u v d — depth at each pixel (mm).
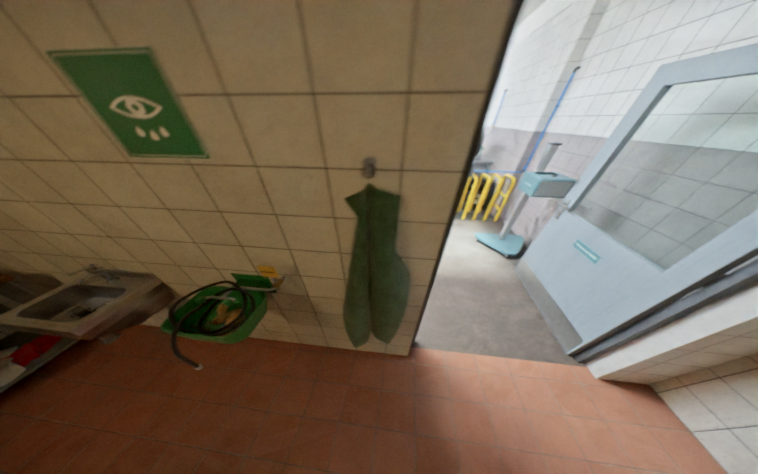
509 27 425
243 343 1559
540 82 2847
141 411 1196
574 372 1386
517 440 1092
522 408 1213
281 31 399
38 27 439
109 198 760
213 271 1016
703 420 1086
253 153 575
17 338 1436
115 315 971
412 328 1180
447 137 491
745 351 946
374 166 557
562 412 1197
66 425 1141
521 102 3296
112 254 1019
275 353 1493
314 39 401
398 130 493
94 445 1072
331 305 1109
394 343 1355
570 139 2200
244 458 1032
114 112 540
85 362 1436
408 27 376
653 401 1244
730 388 1012
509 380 1343
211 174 638
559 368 1408
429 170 549
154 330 1653
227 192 677
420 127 483
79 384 1317
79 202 793
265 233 789
